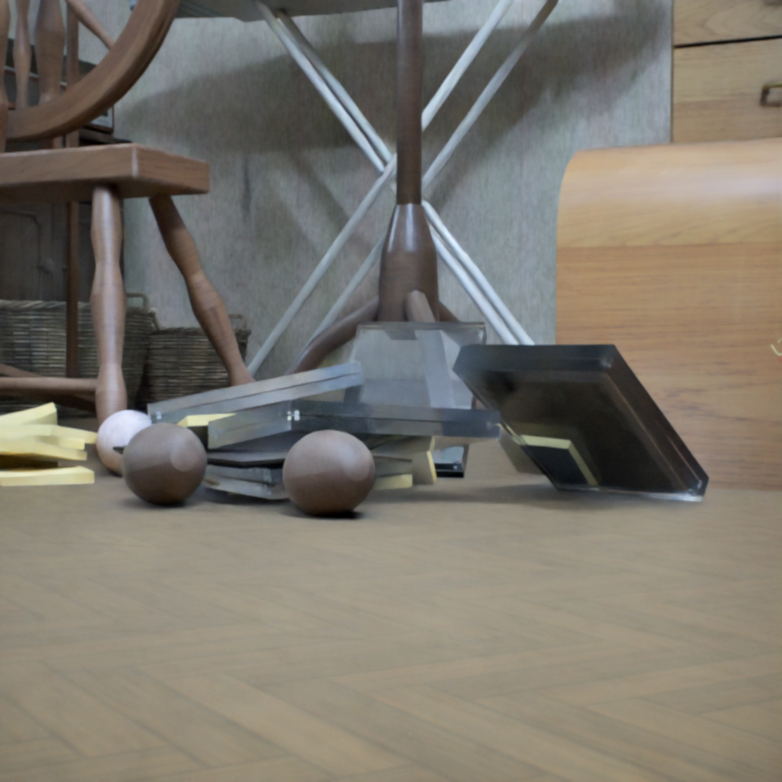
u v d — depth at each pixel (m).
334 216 3.014
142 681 0.448
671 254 1.141
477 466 1.357
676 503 1.015
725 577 0.670
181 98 3.181
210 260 3.155
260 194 3.094
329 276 3.022
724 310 1.125
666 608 0.585
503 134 2.839
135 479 0.961
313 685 0.444
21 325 2.253
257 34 3.089
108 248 1.474
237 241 3.123
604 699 0.428
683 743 0.379
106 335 1.431
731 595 0.618
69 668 0.466
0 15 1.570
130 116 3.244
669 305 1.143
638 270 1.152
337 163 3.008
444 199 2.900
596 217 1.167
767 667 0.473
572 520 0.904
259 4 2.705
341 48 2.998
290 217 3.062
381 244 2.745
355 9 2.792
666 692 0.437
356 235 2.991
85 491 1.083
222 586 0.636
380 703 0.421
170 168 1.530
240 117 3.113
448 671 0.465
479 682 0.449
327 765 0.357
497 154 2.846
